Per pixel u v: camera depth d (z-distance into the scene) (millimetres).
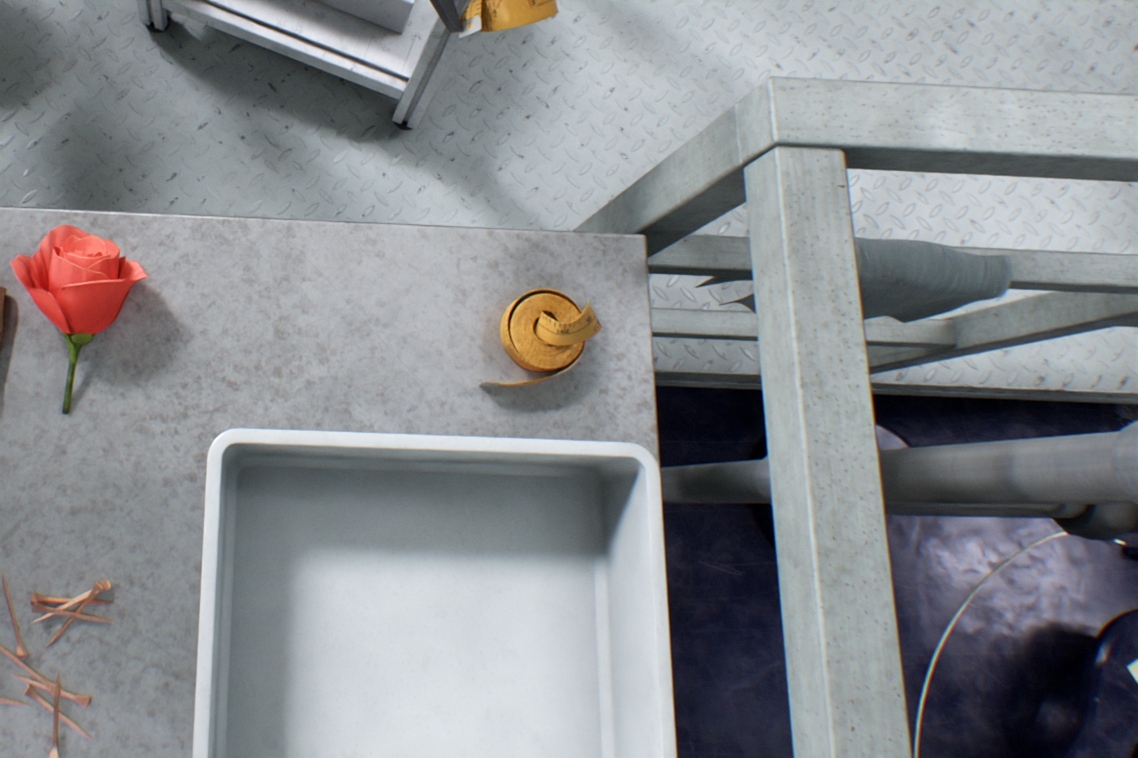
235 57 1717
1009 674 1537
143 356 712
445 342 725
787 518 561
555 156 1700
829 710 517
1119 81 1786
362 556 682
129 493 689
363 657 666
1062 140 601
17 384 704
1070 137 602
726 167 649
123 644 665
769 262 592
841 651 523
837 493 543
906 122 599
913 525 1628
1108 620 1558
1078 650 1542
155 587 675
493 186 1682
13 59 1697
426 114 1708
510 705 663
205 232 737
